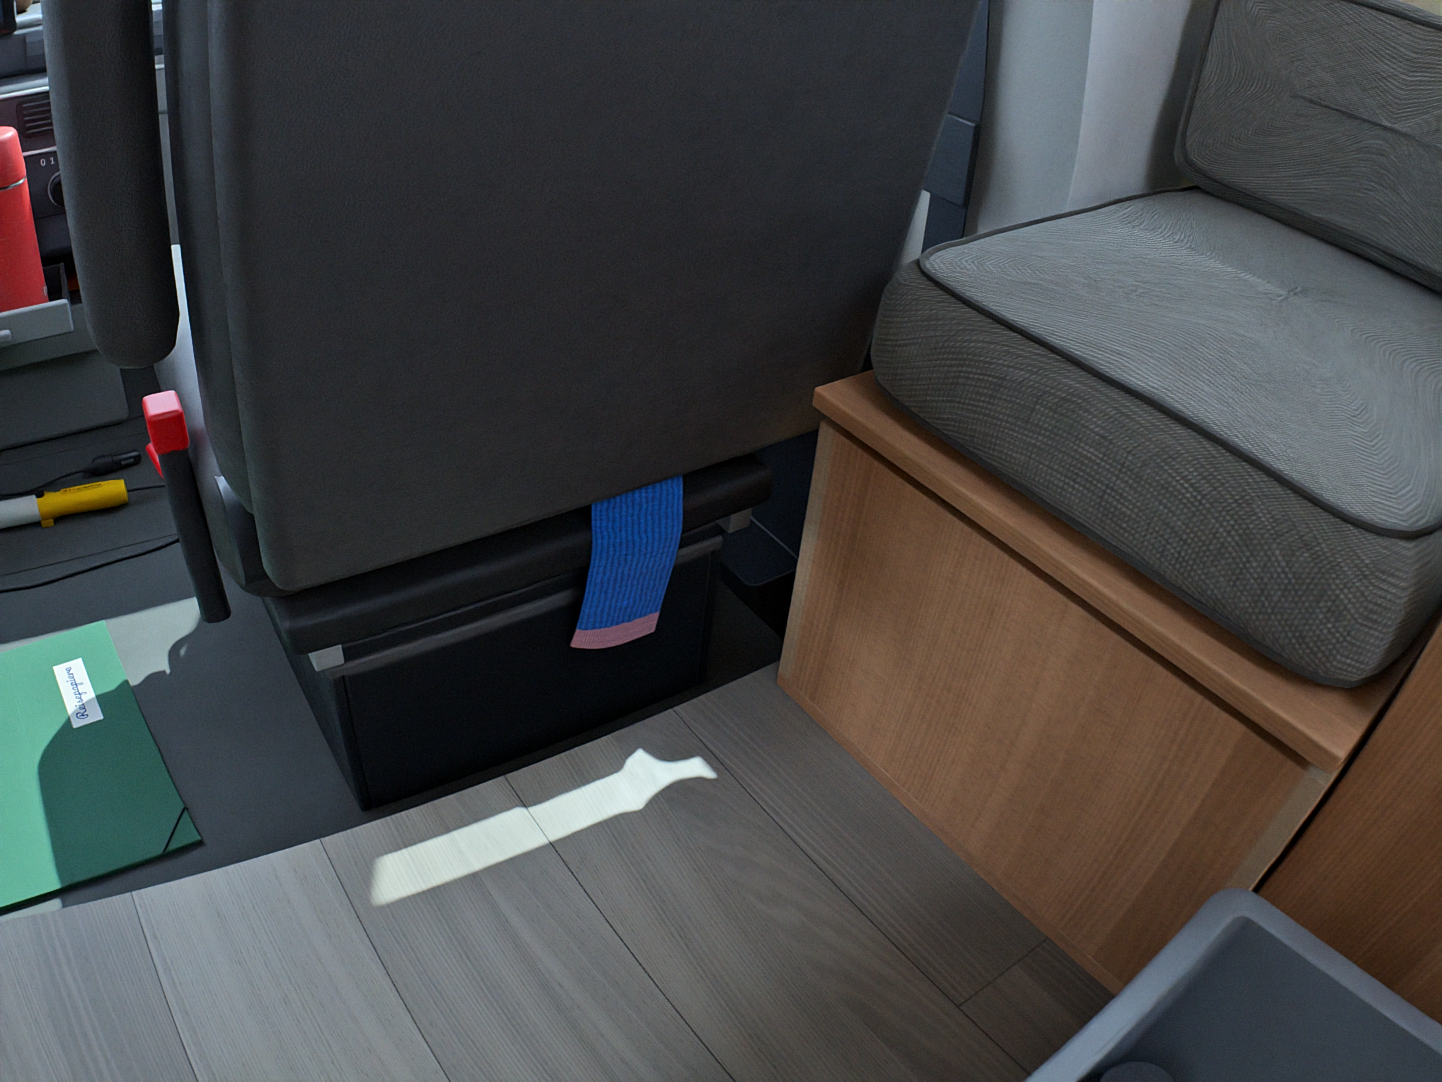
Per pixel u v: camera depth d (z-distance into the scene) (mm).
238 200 435
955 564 632
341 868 639
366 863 646
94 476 1272
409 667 803
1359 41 675
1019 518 574
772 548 1268
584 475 679
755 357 701
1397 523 399
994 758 625
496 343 566
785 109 576
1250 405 492
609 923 618
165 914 575
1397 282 663
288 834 811
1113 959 542
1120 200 795
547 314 574
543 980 572
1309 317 590
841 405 686
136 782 827
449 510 629
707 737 784
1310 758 402
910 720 696
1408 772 377
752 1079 506
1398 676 430
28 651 955
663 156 549
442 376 559
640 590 860
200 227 463
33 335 1084
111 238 468
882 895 641
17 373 1265
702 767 755
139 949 543
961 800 660
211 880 610
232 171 426
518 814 703
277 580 593
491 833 684
